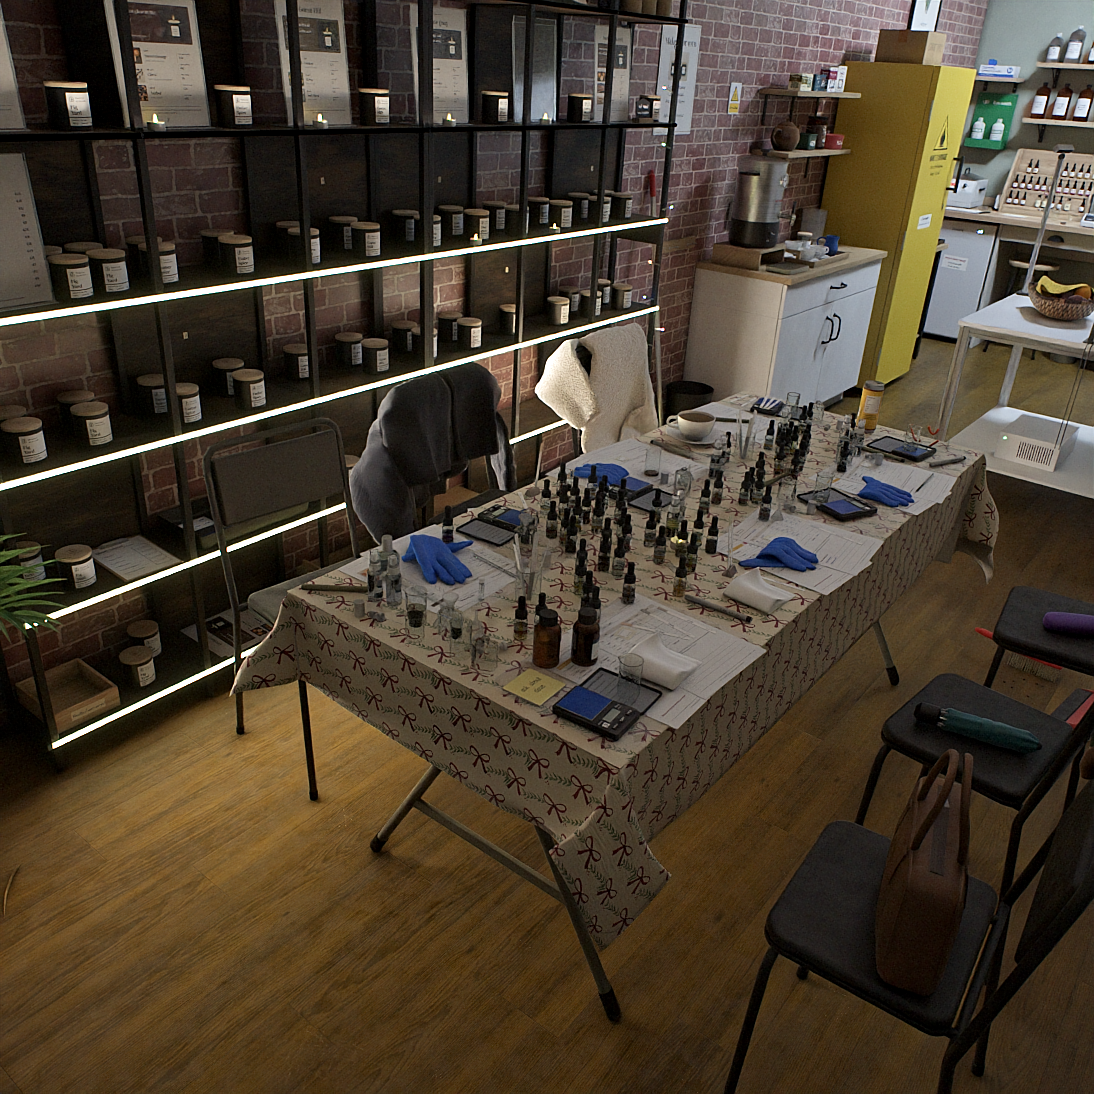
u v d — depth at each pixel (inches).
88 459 87.67
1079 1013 76.91
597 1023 73.81
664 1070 70.64
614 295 152.09
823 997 76.98
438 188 123.45
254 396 101.16
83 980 74.80
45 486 94.93
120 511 102.28
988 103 268.38
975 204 269.06
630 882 58.12
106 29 86.02
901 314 220.99
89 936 78.48
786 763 102.95
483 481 150.32
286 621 73.28
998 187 274.03
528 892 85.08
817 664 82.03
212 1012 72.92
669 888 86.37
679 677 63.81
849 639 87.66
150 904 81.71
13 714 98.40
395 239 118.29
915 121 198.17
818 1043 73.29
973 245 262.28
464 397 113.41
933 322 275.32
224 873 85.19
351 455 118.80
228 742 101.18
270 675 74.43
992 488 176.90
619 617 71.17
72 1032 70.85
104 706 98.33
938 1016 55.52
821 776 101.34
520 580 71.89
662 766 60.98
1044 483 155.89
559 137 138.78
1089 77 252.58
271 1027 72.06
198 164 97.83
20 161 78.63
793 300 176.85
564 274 151.37
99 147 89.65
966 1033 53.21
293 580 96.86
